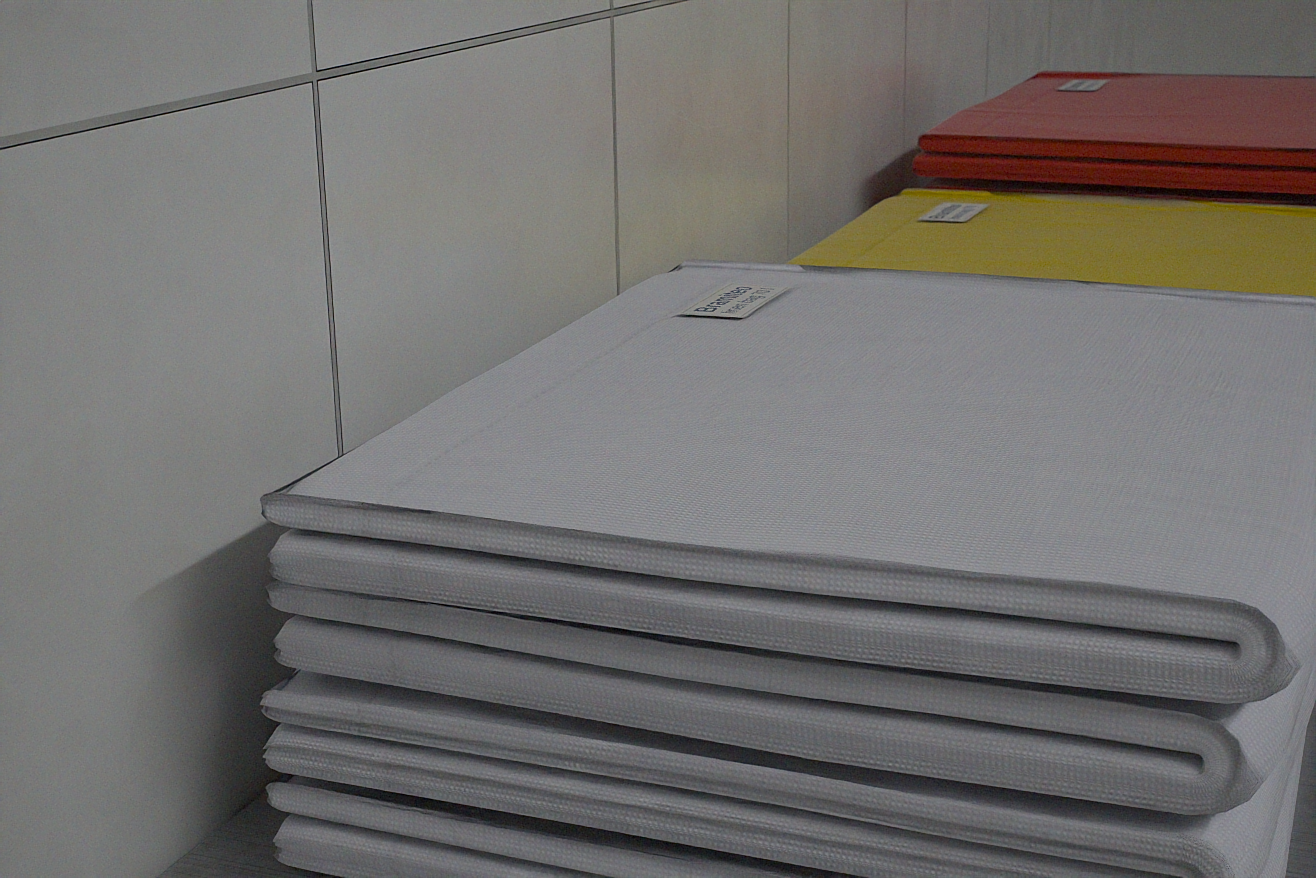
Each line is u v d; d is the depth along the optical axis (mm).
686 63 774
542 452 481
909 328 594
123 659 471
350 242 550
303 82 520
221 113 487
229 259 496
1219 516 424
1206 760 392
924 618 406
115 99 449
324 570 455
